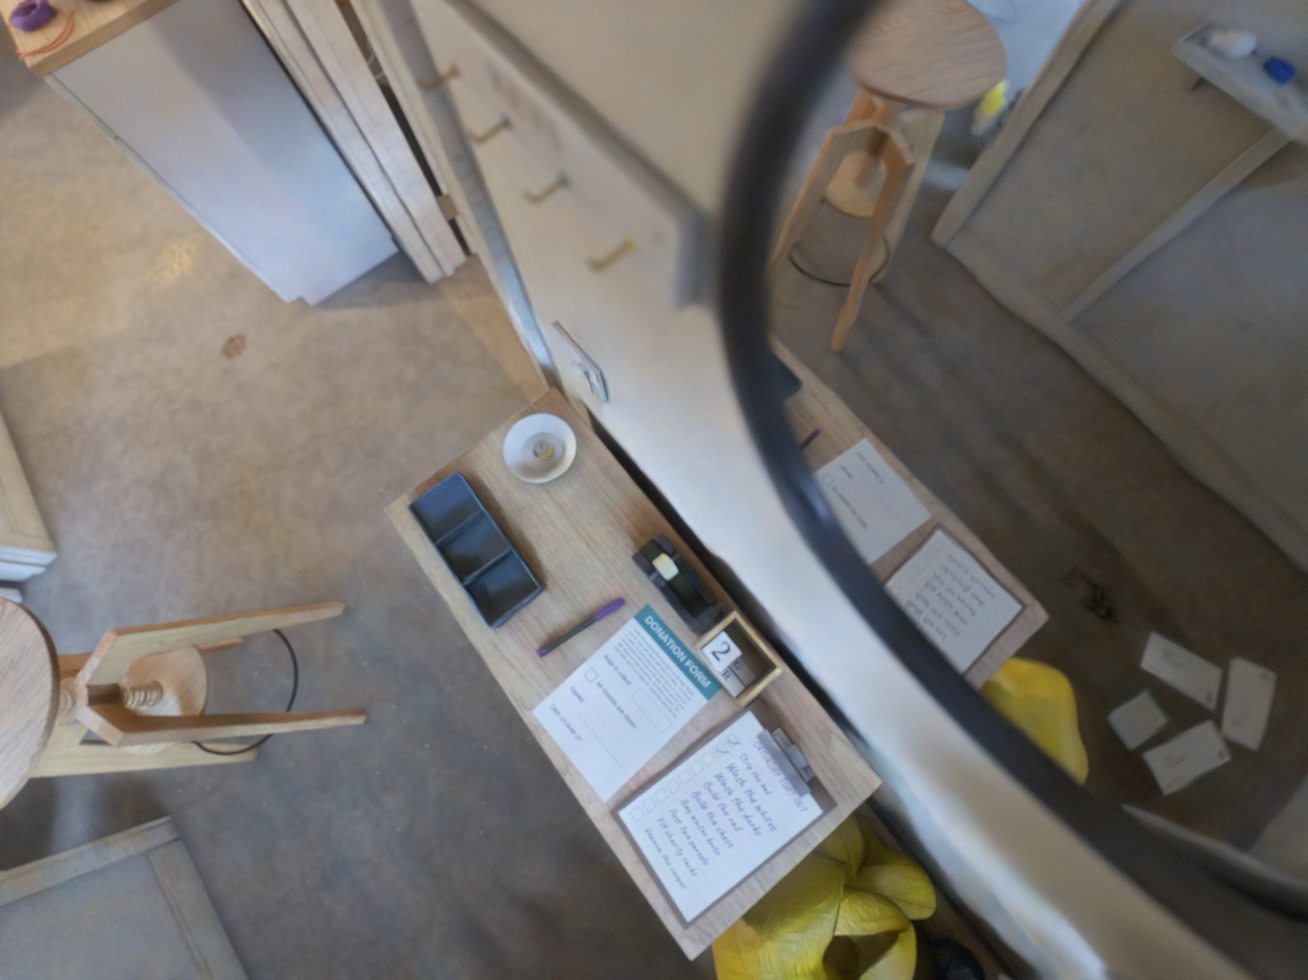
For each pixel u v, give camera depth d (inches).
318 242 66.67
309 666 59.49
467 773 55.74
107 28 40.52
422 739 56.87
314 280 70.37
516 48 10.84
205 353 71.99
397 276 74.35
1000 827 17.80
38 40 40.11
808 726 27.40
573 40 9.25
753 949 29.53
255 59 48.52
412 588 61.65
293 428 68.16
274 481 66.14
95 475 67.33
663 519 30.88
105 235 78.97
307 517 64.61
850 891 30.53
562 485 31.70
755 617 31.92
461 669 58.84
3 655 29.13
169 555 63.85
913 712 17.84
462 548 30.66
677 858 25.76
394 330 71.80
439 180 62.20
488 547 30.63
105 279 76.50
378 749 56.72
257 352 71.69
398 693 58.33
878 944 31.45
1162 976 13.80
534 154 12.63
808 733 27.31
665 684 28.26
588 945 50.78
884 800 35.88
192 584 62.70
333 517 64.49
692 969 49.86
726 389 13.67
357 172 55.77
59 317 74.89
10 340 74.12
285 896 52.82
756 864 25.55
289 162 57.38
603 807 26.67
